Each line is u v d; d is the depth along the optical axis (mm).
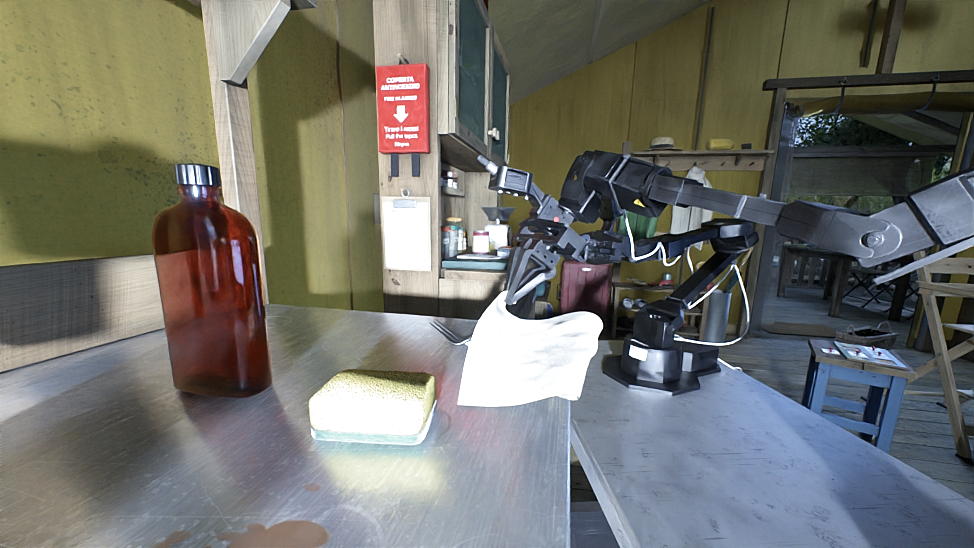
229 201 615
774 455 573
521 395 350
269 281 840
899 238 247
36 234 468
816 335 3477
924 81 2786
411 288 1230
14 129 445
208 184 322
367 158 1210
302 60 903
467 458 266
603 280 3276
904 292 4032
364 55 1158
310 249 968
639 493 487
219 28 551
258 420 309
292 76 875
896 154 5284
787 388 2369
